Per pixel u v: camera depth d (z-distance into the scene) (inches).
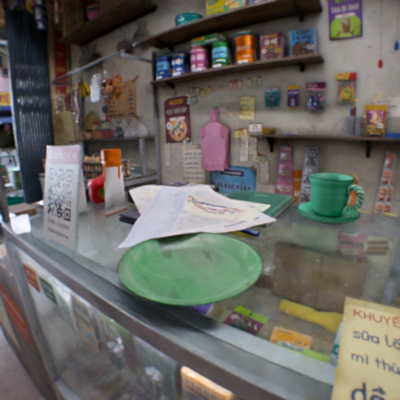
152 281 10.79
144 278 11.02
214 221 17.61
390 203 45.74
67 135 106.68
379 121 42.92
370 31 41.04
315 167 53.26
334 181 16.22
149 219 17.36
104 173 19.78
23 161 93.95
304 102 52.21
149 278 11.03
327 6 44.27
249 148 62.28
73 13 80.09
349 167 49.59
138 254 12.58
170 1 65.97
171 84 71.41
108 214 20.42
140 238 15.31
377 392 5.21
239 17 50.78
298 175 56.52
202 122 69.01
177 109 73.02
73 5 79.25
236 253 12.77
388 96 42.13
